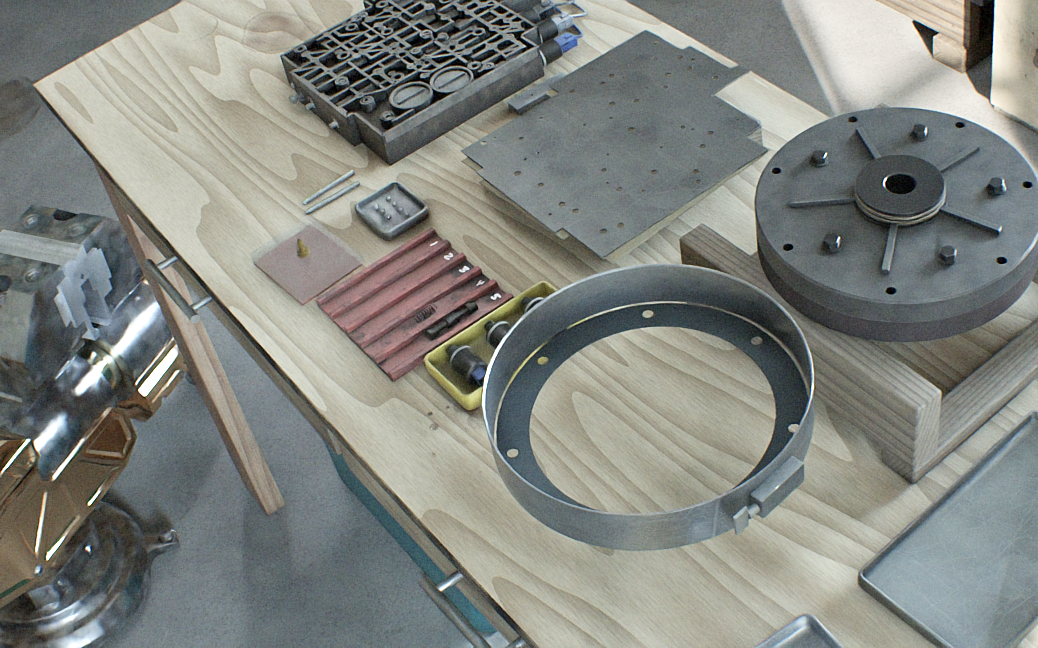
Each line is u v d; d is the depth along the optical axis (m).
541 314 1.227
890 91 3.012
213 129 1.744
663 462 1.259
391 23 1.775
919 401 1.129
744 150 1.482
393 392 1.375
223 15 1.941
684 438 1.274
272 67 1.821
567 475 1.267
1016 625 1.073
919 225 1.200
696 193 1.446
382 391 1.378
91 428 2.307
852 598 1.124
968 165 1.246
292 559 2.387
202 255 1.573
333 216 1.581
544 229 1.506
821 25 3.224
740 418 1.280
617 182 1.479
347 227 1.563
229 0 1.968
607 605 1.162
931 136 1.282
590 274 1.446
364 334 1.433
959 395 1.228
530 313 1.215
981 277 1.146
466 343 1.396
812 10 3.273
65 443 2.254
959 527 1.150
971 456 1.202
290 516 2.455
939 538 1.146
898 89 3.012
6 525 2.129
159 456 2.607
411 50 1.713
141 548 2.400
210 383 2.230
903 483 1.196
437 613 2.262
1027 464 1.181
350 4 1.899
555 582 1.187
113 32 3.756
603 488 1.250
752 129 1.505
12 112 3.562
